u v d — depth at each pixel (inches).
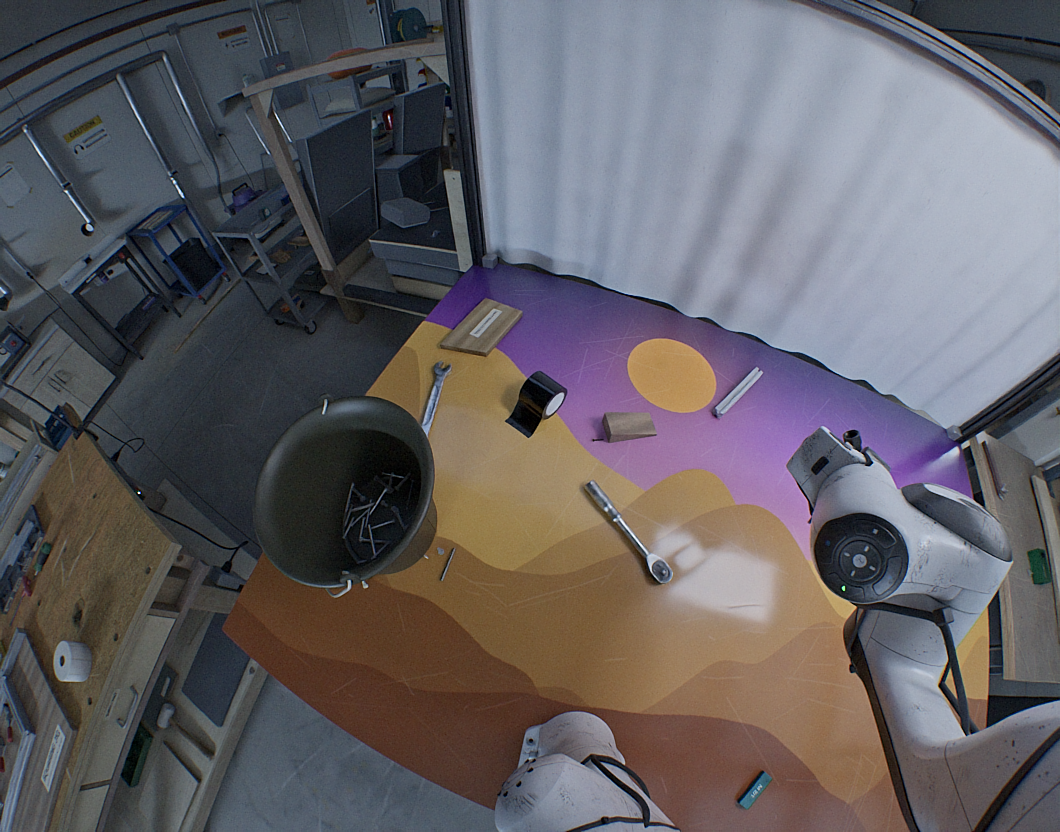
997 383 24.03
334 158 53.86
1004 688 33.13
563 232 38.69
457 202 46.63
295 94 107.00
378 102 74.38
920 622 6.50
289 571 16.53
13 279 41.66
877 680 6.72
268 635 21.85
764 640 22.21
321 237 61.40
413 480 28.96
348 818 33.40
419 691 20.83
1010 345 20.82
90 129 46.02
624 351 37.17
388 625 23.24
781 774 16.44
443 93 70.56
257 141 106.11
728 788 16.47
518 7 19.66
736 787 16.43
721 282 35.82
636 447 31.26
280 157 45.48
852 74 14.54
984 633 18.73
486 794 17.07
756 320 37.43
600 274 41.88
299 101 110.85
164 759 26.58
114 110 49.82
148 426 70.27
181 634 37.97
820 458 12.39
